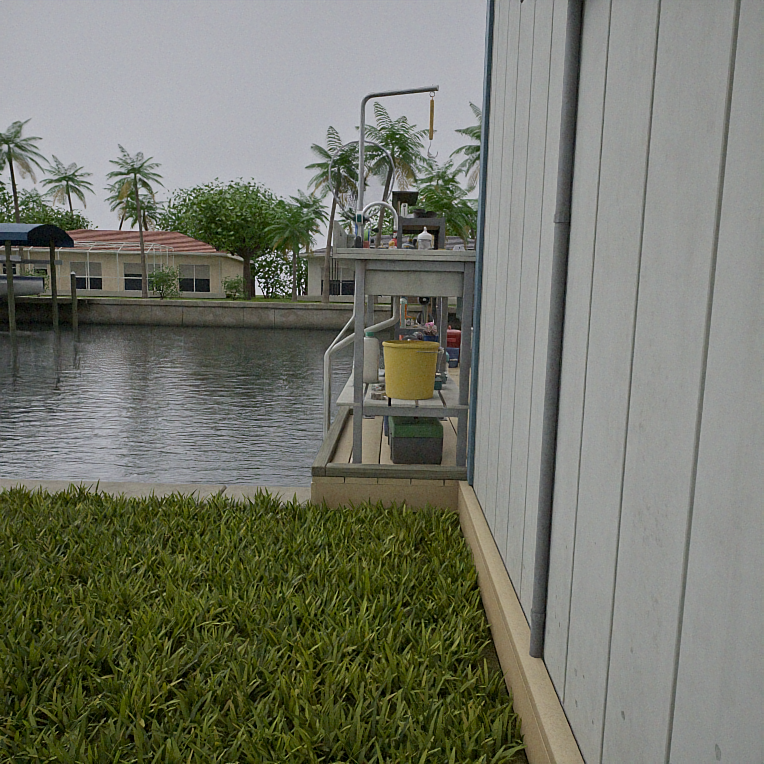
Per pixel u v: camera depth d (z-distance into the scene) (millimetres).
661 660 755
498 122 2097
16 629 1599
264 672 1417
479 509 2233
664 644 748
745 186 599
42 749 1191
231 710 1278
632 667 843
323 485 2595
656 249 800
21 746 1178
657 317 792
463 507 2379
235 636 1575
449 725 1263
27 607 1708
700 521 669
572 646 1116
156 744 1216
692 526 687
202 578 1959
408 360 2708
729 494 613
